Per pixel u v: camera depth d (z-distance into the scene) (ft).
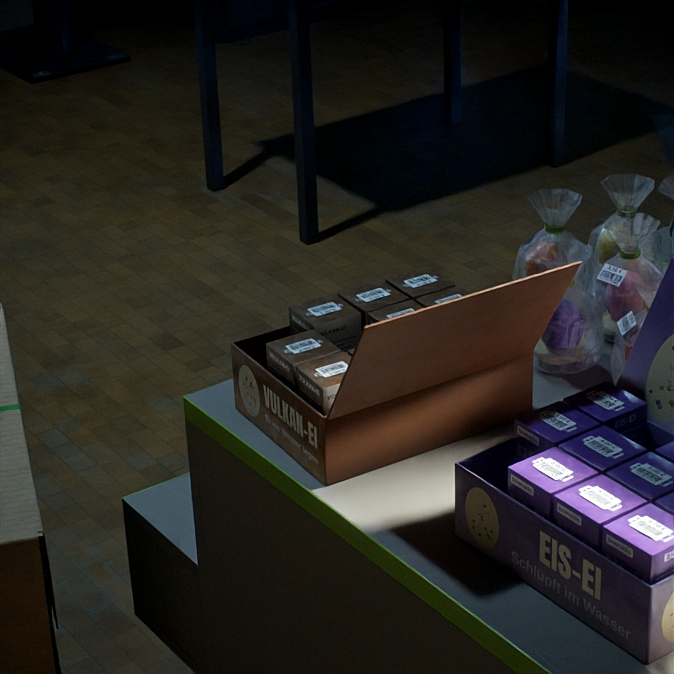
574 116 18.472
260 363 6.661
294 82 15.050
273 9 21.290
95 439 12.723
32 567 6.734
